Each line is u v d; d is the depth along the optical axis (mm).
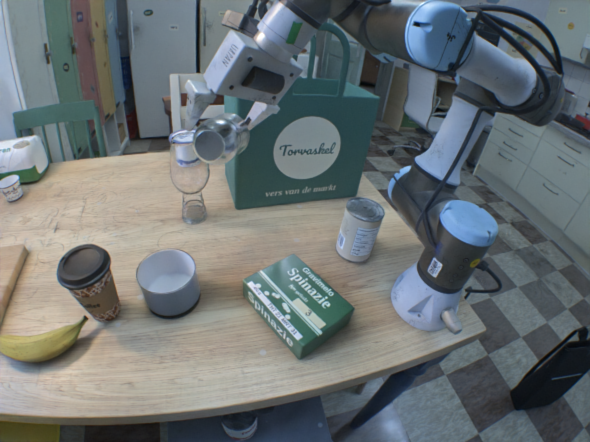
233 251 570
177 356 383
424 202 450
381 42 271
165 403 326
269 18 294
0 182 578
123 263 506
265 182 660
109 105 1918
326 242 621
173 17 2078
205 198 703
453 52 215
